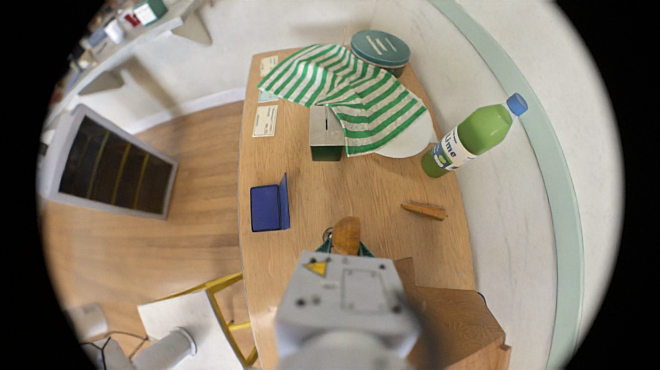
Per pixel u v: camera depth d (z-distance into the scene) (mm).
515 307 244
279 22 751
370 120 455
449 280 372
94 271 841
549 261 184
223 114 1263
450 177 439
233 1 558
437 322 162
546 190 192
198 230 1040
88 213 978
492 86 282
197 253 1002
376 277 131
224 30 707
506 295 279
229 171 1147
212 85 1084
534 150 209
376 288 118
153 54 646
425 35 445
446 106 463
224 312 917
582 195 127
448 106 454
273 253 379
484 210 374
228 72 1016
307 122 461
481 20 231
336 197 415
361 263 150
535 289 204
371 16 763
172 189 1099
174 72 846
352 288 117
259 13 668
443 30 361
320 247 206
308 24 795
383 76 469
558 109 148
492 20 204
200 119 1250
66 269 753
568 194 147
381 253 387
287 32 827
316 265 141
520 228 263
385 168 436
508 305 266
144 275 918
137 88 809
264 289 358
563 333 105
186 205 1076
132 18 337
